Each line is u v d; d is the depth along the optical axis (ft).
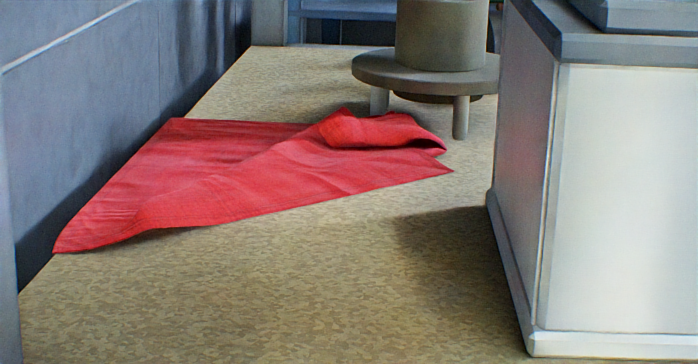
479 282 2.055
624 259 1.699
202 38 4.172
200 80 4.180
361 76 3.081
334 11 4.592
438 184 2.636
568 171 1.658
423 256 2.177
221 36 4.546
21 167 2.363
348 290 2.004
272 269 2.092
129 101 3.202
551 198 1.682
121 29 3.074
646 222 1.678
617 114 1.626
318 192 2.512
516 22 2.149
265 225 2.327
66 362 1.697
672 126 1.628
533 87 1.888
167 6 3.592
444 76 3.007
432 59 3.053
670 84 1.608
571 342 1.737
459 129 3.012
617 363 1.740
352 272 2.088
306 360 1.730
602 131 1.636
